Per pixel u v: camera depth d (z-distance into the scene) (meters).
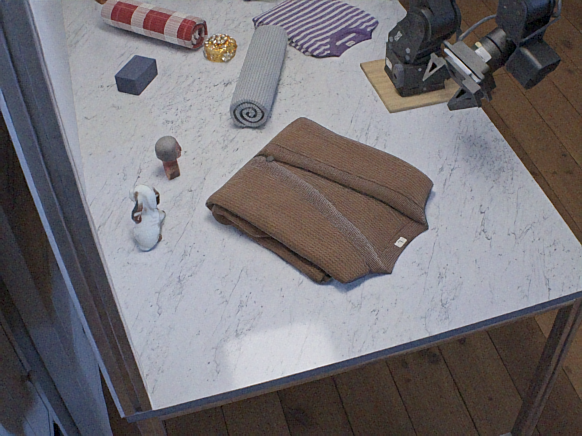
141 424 1.067
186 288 1.174
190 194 1.312
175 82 1.533
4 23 0.591
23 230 1.253
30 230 1.320
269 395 1.889
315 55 1.562
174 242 1.239
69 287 0.816
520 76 1.200
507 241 1.216
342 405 1.863
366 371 1.927
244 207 1.212
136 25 1.607
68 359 1.398
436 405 1.851
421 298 1.146
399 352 1.129
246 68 1.443
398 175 1.272
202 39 1.604
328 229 1.189
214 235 1.246
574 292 1.142
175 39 1.576
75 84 1.546
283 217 1.199
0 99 0.630
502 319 1.130
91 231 0.768
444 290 1.154
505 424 1.805
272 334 1.111
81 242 0.777
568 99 2.648
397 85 1.438
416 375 1.912
